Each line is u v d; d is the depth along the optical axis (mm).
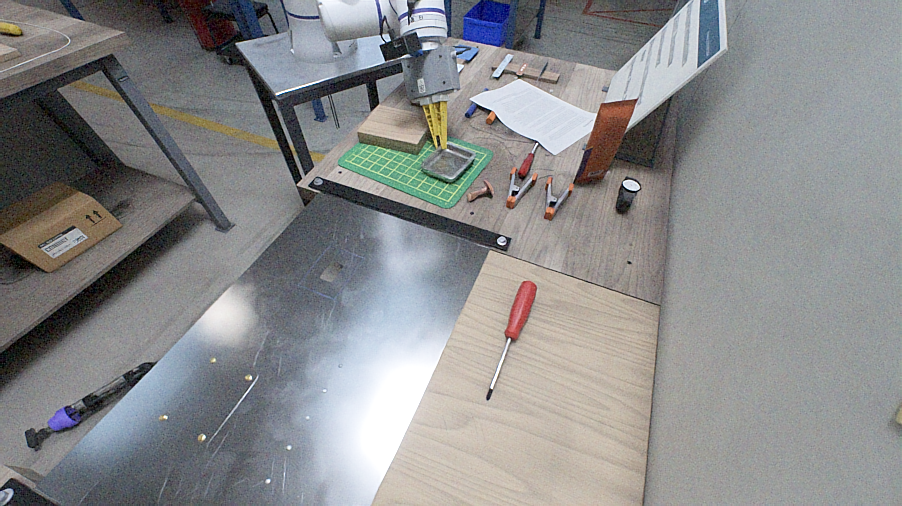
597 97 1056
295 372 552
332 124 2481
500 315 621
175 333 1544
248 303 621
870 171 288
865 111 316
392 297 635
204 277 1716
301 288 641
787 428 283
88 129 1828
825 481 241
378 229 728
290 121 1054
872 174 286
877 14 347
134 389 532
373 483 468
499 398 538
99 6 3531
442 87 795
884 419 219
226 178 2131
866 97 321
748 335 366
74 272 1456
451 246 706
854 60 354
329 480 469
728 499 320
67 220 1433
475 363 569
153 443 491
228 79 2808
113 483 464
